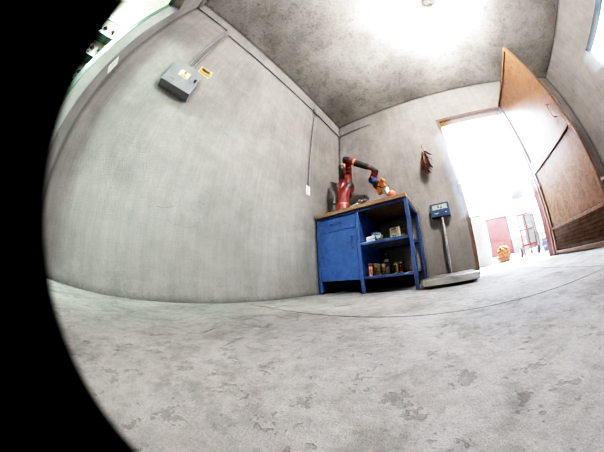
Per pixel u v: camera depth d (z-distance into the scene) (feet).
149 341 0.470
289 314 2.473
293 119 6.389
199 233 2.813
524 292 1.704
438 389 0.545
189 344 0.739
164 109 1.845
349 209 6.126
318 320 2.125
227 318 1.778
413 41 5.210
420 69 6.613
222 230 3.374
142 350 0.331
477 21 3.782
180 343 0.689
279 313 2.509
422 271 6.491
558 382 0.263
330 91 7.530
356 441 0.297
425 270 6.391
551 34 2.799
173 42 1.308
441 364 0.763
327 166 8.265
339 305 3.364
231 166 3.785
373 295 4.687
